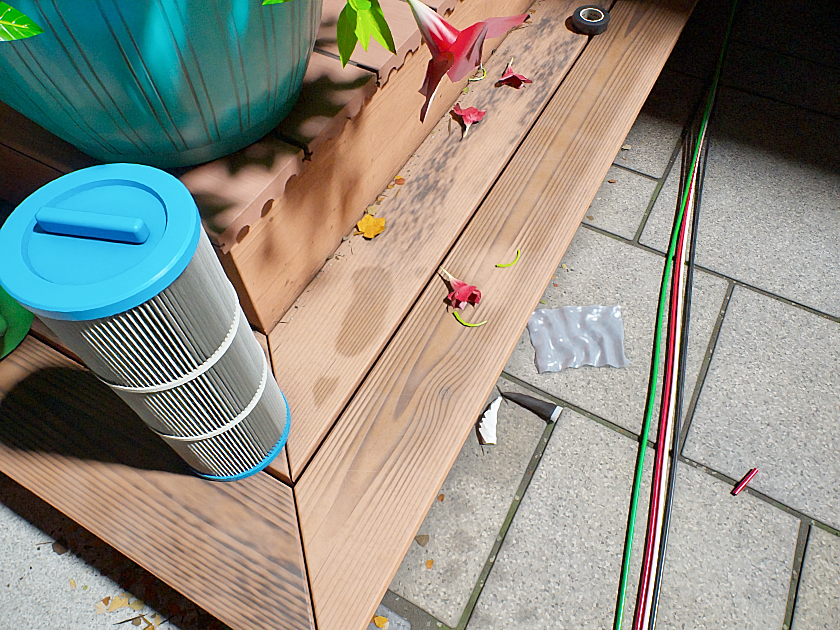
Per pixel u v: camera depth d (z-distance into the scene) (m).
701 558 0.771
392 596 0.750
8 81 0.466
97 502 0.619
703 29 1.422
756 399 0.895
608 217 1.095
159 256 0.368
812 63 1.346
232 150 0.592
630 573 0.761
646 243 1.061
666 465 0.833
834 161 1.173
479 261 0.792
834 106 1.264
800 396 0.897
